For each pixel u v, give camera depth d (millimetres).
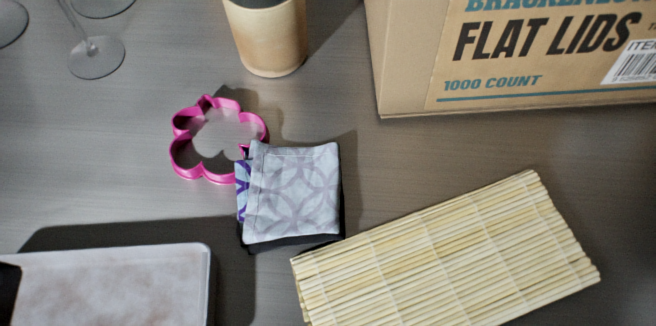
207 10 604
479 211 460
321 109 530
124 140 519
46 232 472
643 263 442
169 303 433
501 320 414
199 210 479
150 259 451
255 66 537
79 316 430
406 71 455
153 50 576
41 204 486
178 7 608
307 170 486
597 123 513
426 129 515
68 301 437
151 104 540
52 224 476
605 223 461
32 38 590
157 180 495
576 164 491
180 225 472
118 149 514
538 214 456
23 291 442
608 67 465
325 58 563
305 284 432
